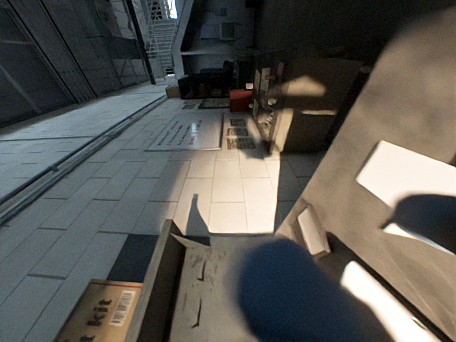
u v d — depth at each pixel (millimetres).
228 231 627
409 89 125
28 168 1025
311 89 753
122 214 693
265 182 869
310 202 315
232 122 1647
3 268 478
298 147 1048
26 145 1370
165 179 902
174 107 2265
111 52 3443
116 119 1919
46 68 2894
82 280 464
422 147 118
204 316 385
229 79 2424
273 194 792
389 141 147
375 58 802
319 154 1109
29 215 676
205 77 3004
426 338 94
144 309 284
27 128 1825
